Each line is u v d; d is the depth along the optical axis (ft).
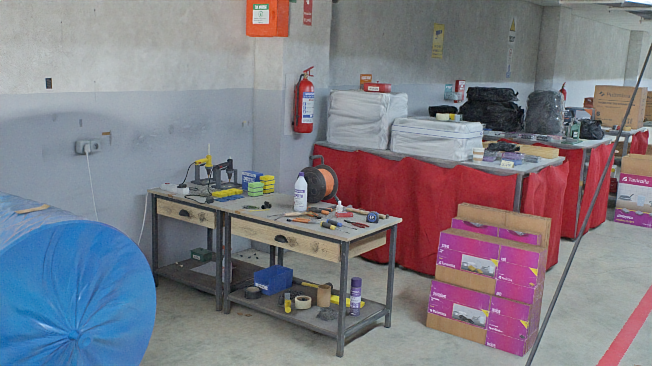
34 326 8.360
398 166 16.299
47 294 8.481
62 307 8.638
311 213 12.691
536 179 15.043
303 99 16.751
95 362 9.225
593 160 19.872
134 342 9.844
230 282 14.088
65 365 8.828
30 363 8.433
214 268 14.980
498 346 12.422
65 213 9.215
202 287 13.886
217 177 14.744
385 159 16.722
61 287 8.643
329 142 17.876
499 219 13.186
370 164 16.845
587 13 38.655
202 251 15.572
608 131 24.968
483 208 13.465
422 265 16.287
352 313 12.518
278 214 12.614
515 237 12.754
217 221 13.301
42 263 8.382
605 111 26.375
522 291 12.191
